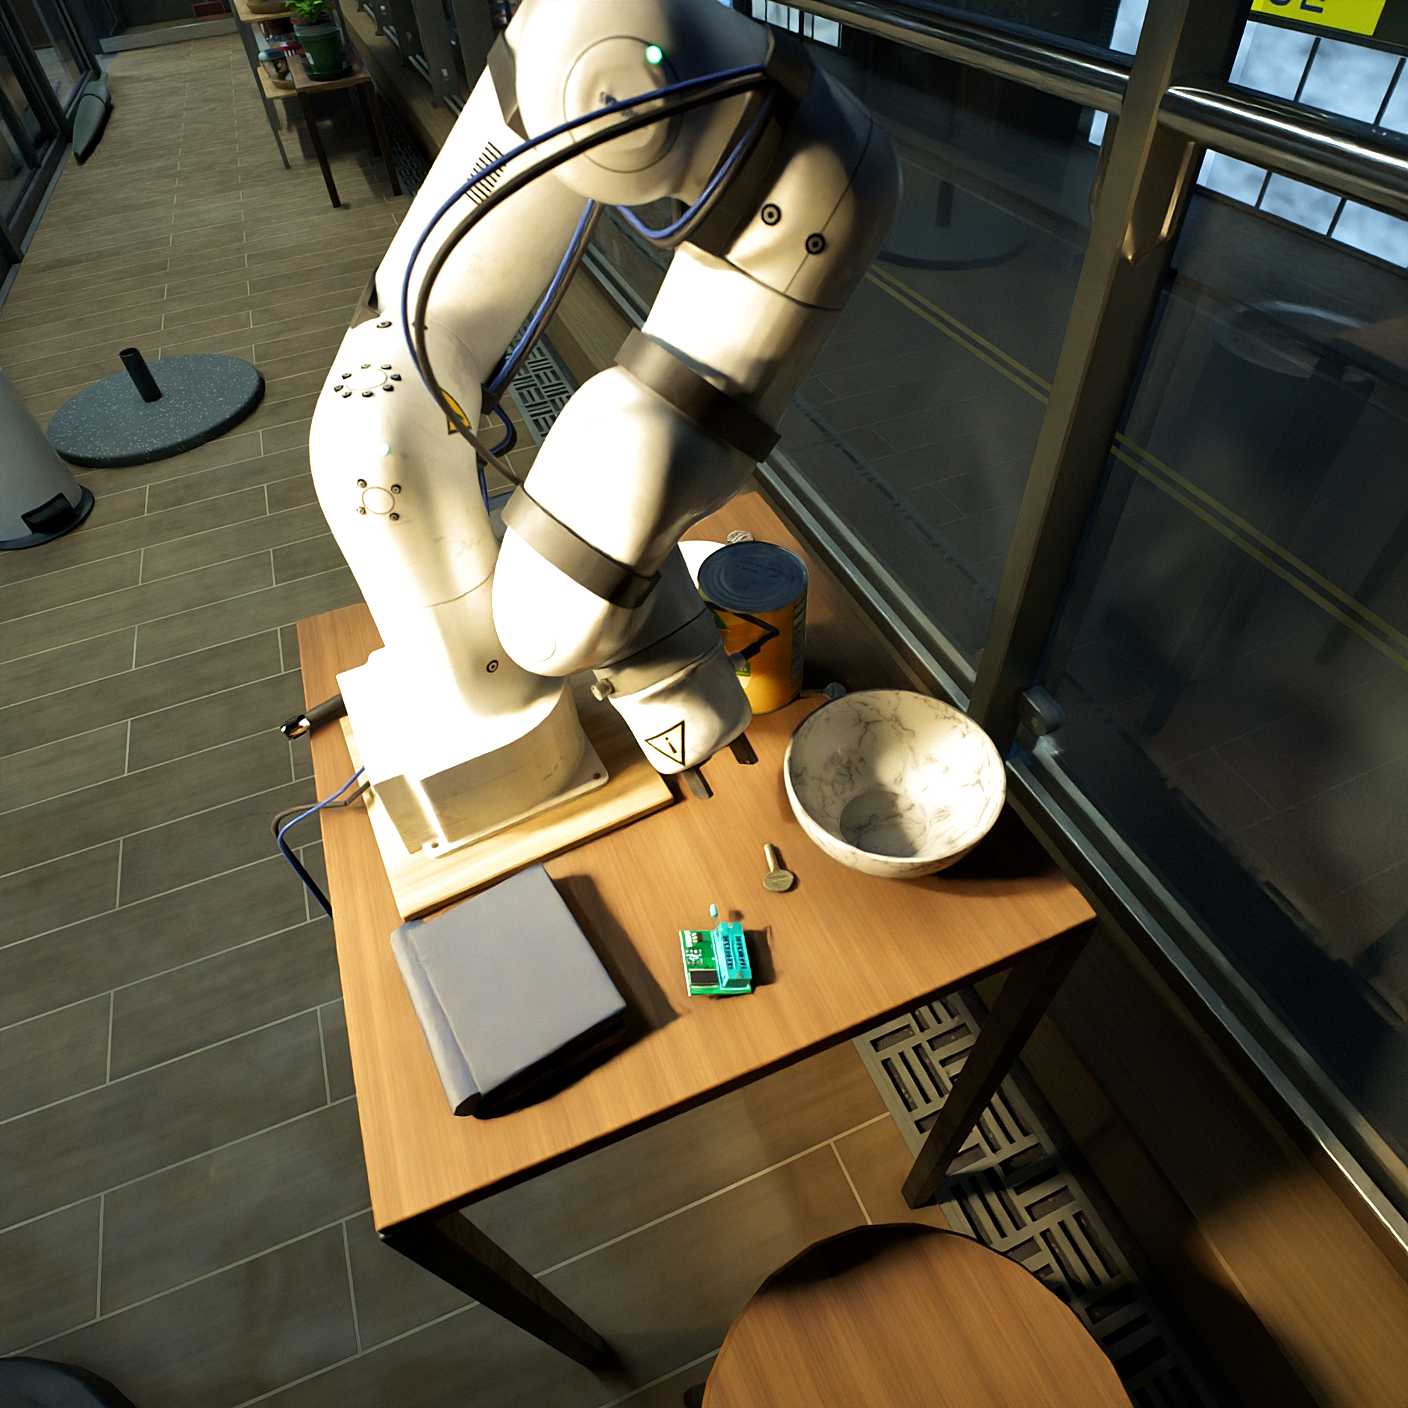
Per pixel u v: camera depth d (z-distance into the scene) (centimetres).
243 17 376.7
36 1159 112.5
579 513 39.2
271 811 150.2
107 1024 125.0
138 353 238.5
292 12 343.1
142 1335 98.6
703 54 30.0
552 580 41.8
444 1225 46.5
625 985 50.4
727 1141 110.7
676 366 36.6
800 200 33.3
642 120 29.4
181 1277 102.6
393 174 368.8
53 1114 116.4
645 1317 98.2
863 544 176.3
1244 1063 94.7
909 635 140.4
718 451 39.5
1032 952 51.8
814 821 54.7
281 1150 112.3
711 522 80.4
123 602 191.8
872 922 52.4
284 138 453.8
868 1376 58.4
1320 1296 81.6
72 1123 115.5
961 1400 57.3
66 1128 115.1
